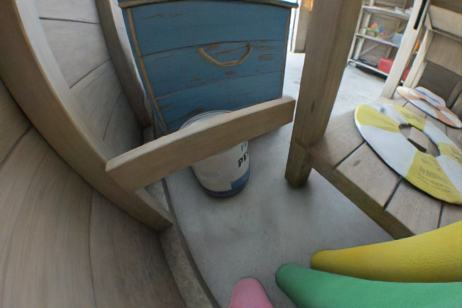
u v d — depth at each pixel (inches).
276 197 17.44
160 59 10.28
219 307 8.45
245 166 16.30
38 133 2.32
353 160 12.59
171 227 11.53
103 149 5.53
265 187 18.28
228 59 14.71
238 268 11.41
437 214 8.88
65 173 3.54
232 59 15.00
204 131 8.32
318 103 10.56
